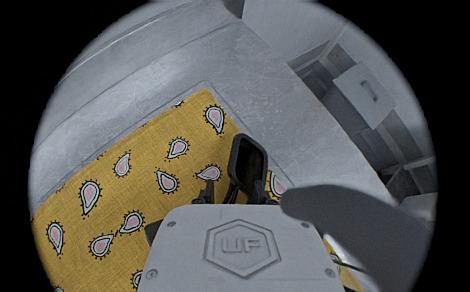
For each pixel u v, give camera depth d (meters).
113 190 0.211
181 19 0.279
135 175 0.218
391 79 0.896
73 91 0.252
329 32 0.906
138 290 0.071
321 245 0.095
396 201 1.028
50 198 0.198
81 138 0.285
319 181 0.334
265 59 0.357
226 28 0.357
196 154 0.232
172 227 0.104
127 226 0.208
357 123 0.871
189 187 0.225
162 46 0.306
